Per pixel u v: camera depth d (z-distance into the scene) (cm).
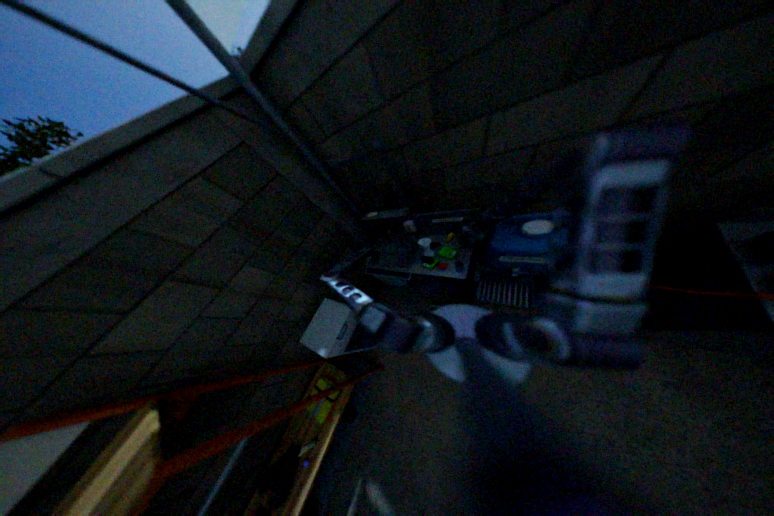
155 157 58.3
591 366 27.9
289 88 71.0
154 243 61.4
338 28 51.5
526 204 51.1
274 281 101.5
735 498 71.0
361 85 63.5
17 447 43.9
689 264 69.3
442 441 118.0
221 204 75.1
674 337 79.3
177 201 64.3
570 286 28.7
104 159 50.2
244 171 79.9
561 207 31.8
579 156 27.2
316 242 122.8
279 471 95.9
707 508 72.2
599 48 43.0
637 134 22.9
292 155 97.4
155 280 63.1
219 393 87.3
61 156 44.8
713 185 64.0
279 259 101.7
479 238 82.9
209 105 66.8
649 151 23.1
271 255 97.3
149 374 66.0
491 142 70.2
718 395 84.7
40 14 36.0
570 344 28.5
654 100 48.5
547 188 36.6
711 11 35.4
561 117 57.2
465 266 102.7
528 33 43.7
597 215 27.1
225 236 78.2
